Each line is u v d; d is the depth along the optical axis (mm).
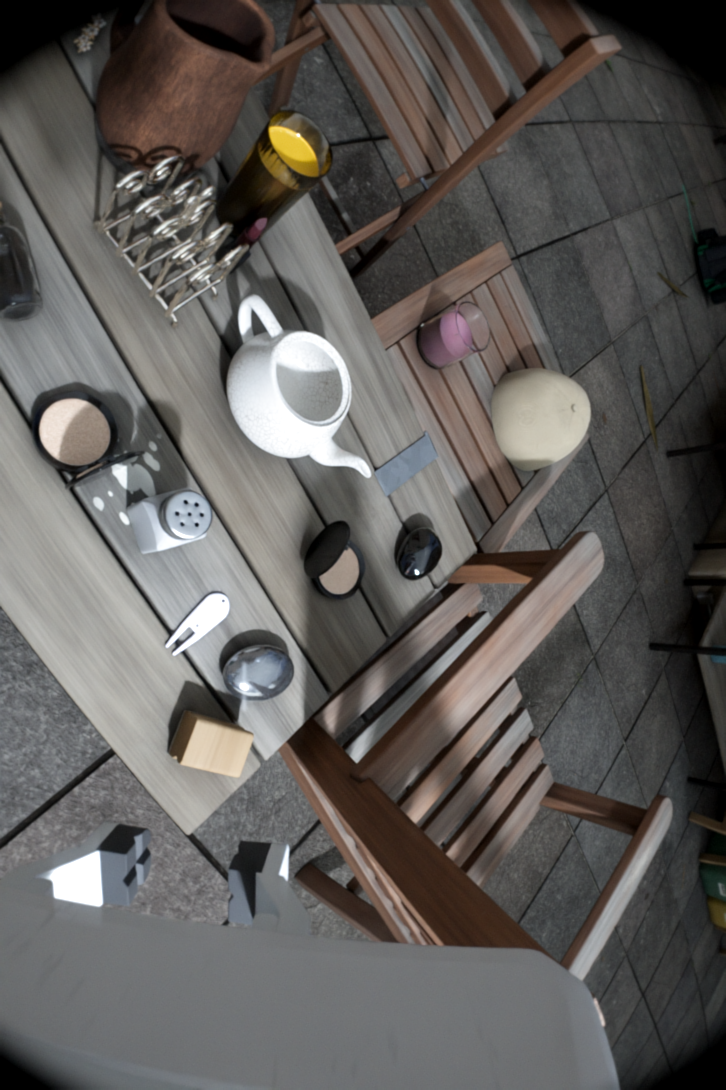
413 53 844
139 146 426
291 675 549
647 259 2460
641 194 2496
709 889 2698
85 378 458
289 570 578
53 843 884
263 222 483
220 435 535
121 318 477
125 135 418
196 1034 80
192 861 1037
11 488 421
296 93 1238
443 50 900
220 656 528
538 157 1906
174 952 98
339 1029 84
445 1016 87
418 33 857
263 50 370
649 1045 2434
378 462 659
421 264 1481
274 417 494
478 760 968
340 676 615
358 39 774
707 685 2152
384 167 1410
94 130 457
